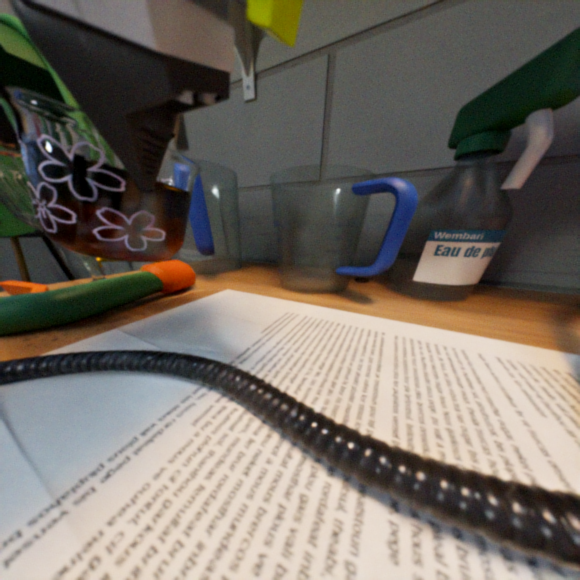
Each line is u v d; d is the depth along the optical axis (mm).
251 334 142
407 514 53
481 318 174
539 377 104
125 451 67
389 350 125
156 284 199
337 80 266
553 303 213
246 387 81
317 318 169
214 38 55
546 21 184
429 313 183
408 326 157
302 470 62
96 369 98
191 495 56
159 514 52
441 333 147
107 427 75
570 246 242
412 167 273
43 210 96
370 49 241
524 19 189
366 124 274
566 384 99
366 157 291
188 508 54
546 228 244
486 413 83
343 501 55
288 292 238
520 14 188
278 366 109
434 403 87
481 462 65
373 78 251
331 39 251
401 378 102
